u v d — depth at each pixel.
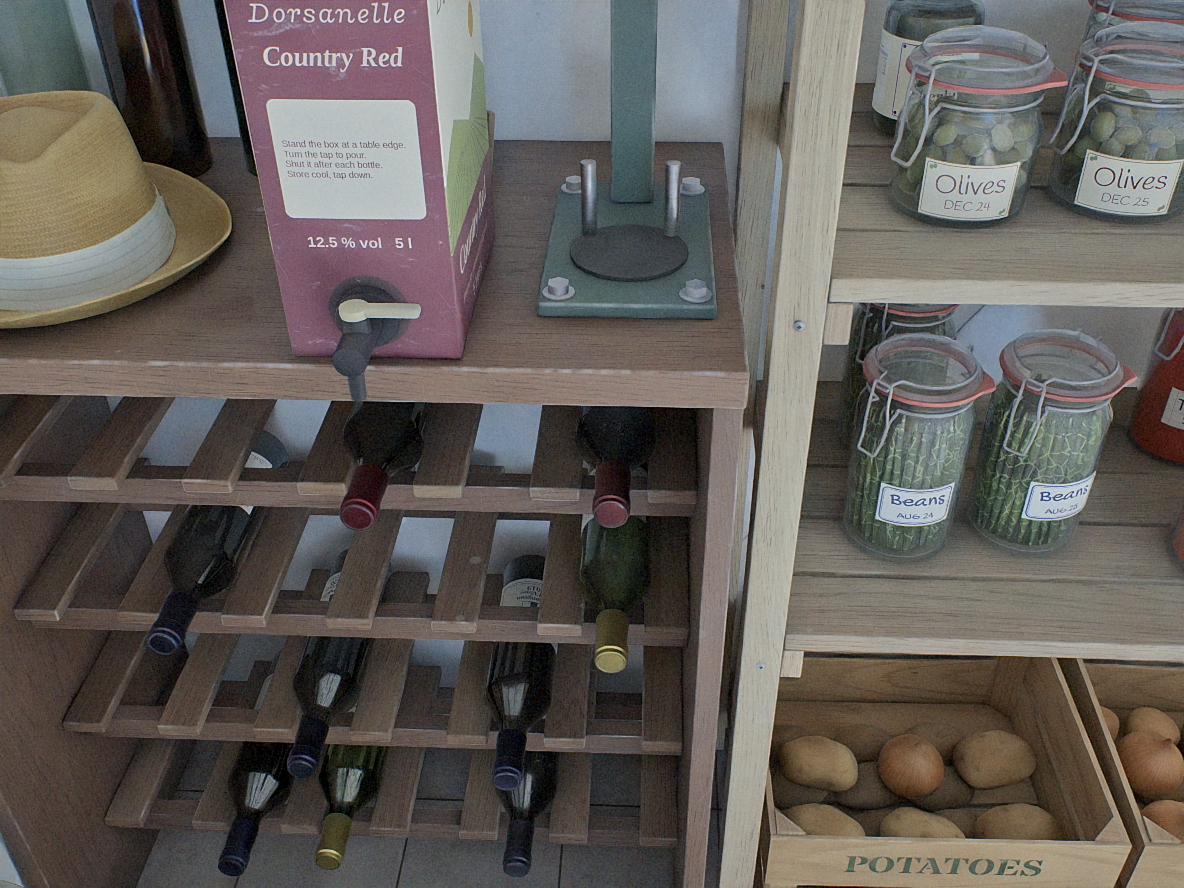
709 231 0.906
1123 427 1.174
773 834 1.124
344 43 0.648
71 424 1.228
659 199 0.956
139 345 0.792
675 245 0.876
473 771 1.370
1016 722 1.424
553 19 1.039
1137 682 1.433
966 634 0.931
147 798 1.342
